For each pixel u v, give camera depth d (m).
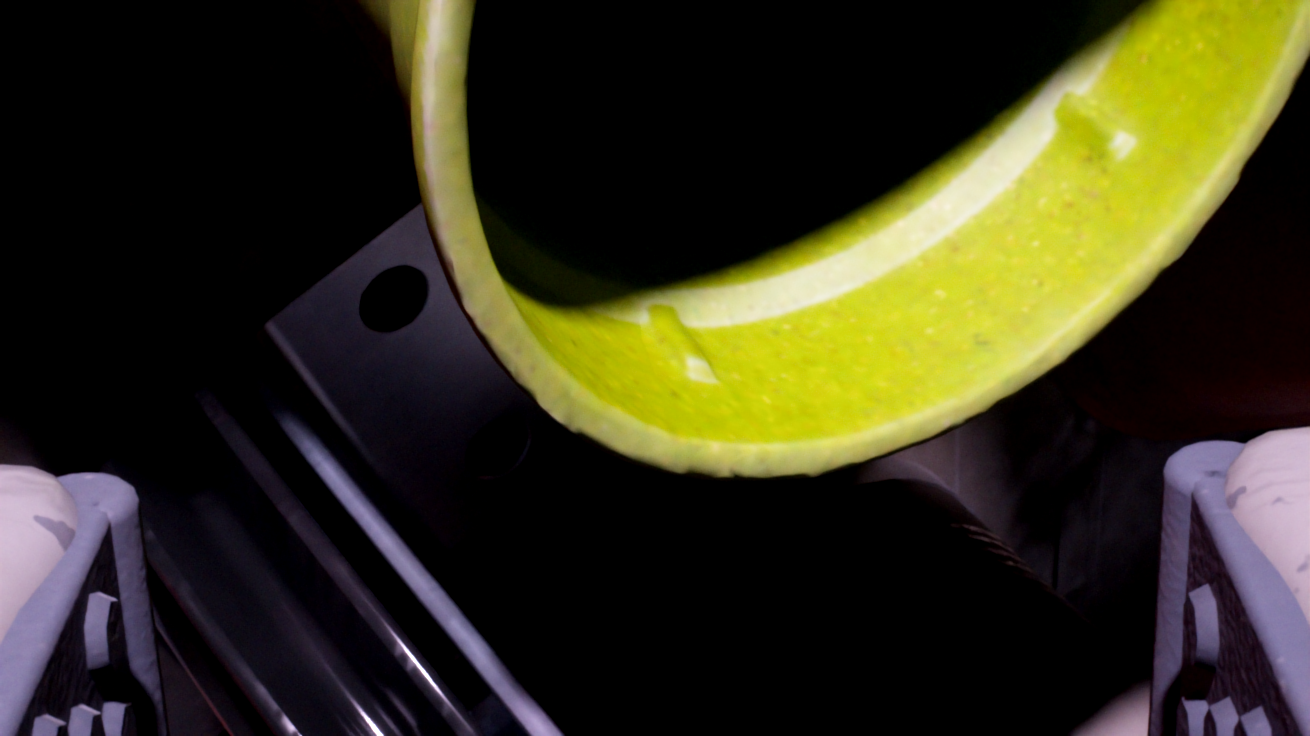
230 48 0.289
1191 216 0.250
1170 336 0.358
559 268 0.237
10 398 0.298
